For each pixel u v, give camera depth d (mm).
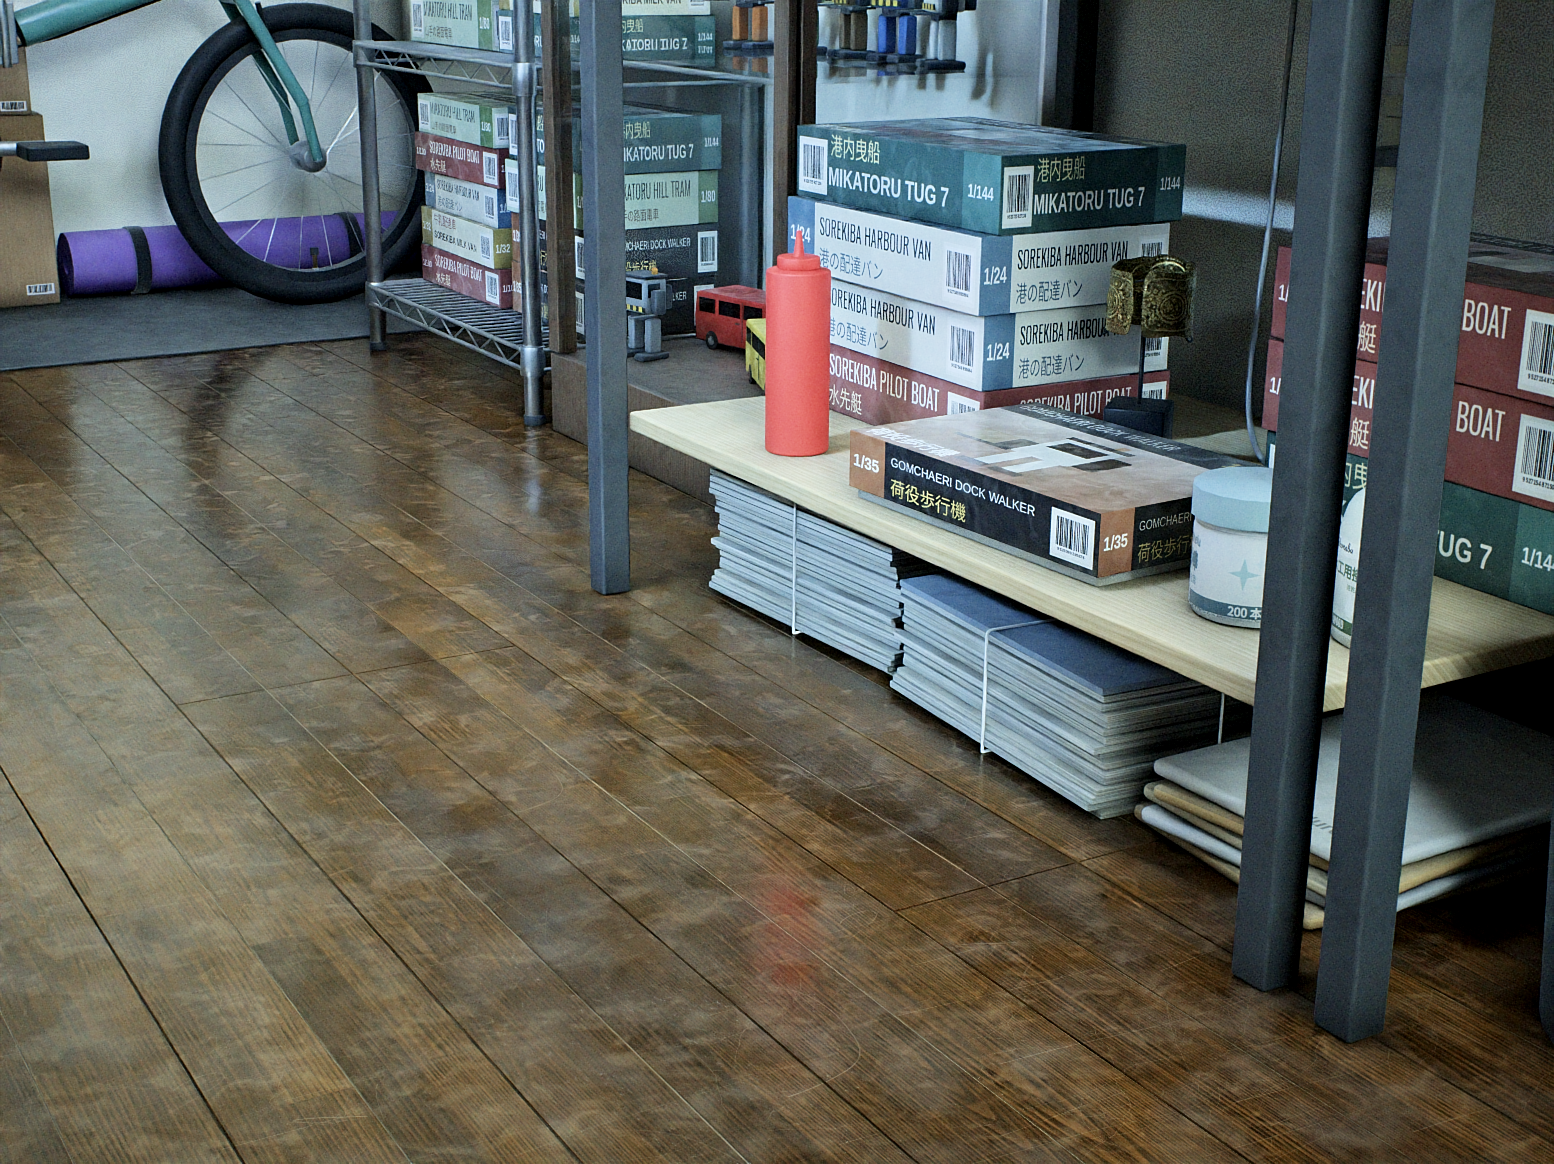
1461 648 1325
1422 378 1082
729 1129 1112
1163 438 1630
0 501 2304
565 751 1619
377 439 2594
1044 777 1546
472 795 1536
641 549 2145
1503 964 1296
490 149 2874
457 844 1454
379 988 1256
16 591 1995
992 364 1739
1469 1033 1214
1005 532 1508
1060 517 1455
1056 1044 1199
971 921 1347
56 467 2449
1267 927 1245
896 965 1289
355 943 1311
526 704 1716
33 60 3488
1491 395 1404
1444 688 1768
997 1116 1126
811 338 1760
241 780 1563
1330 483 1169
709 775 1575
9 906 1357
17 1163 1076
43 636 1870
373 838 1462
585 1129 1111
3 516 2246
